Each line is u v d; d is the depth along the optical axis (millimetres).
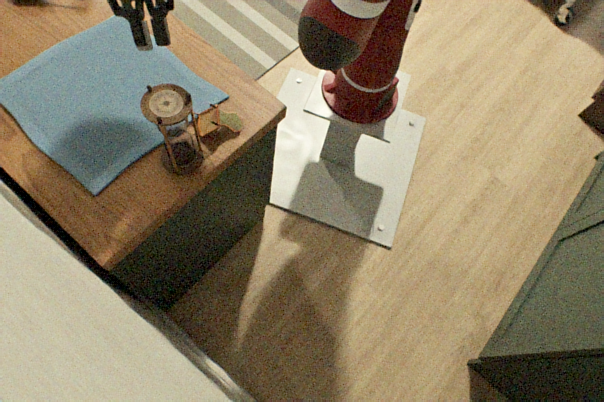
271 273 1189
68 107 717
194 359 807
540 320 963
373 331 1169
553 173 1476
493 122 1525
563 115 1591
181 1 1520
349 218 1277
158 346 531
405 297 1220
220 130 748
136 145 708
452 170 1416
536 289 1104
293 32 1541
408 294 1225
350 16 595
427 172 1398
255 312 1141
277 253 1214
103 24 794
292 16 1571
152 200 680
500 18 1751
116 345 326
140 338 462
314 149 1352
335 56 682
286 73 1469
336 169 1336
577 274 971
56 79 735
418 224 1318
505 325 1086
